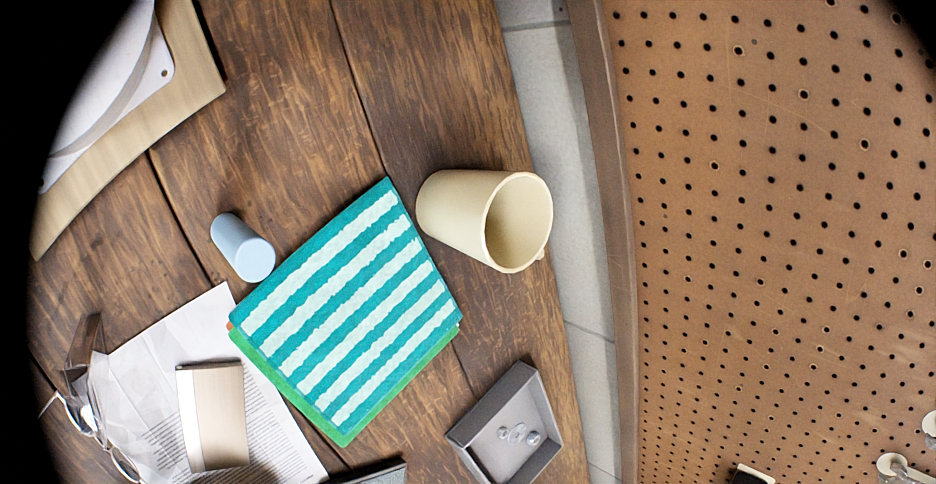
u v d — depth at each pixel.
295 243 0.322
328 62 0.285
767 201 0.309
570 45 0.362
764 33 0.224
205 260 0.268
